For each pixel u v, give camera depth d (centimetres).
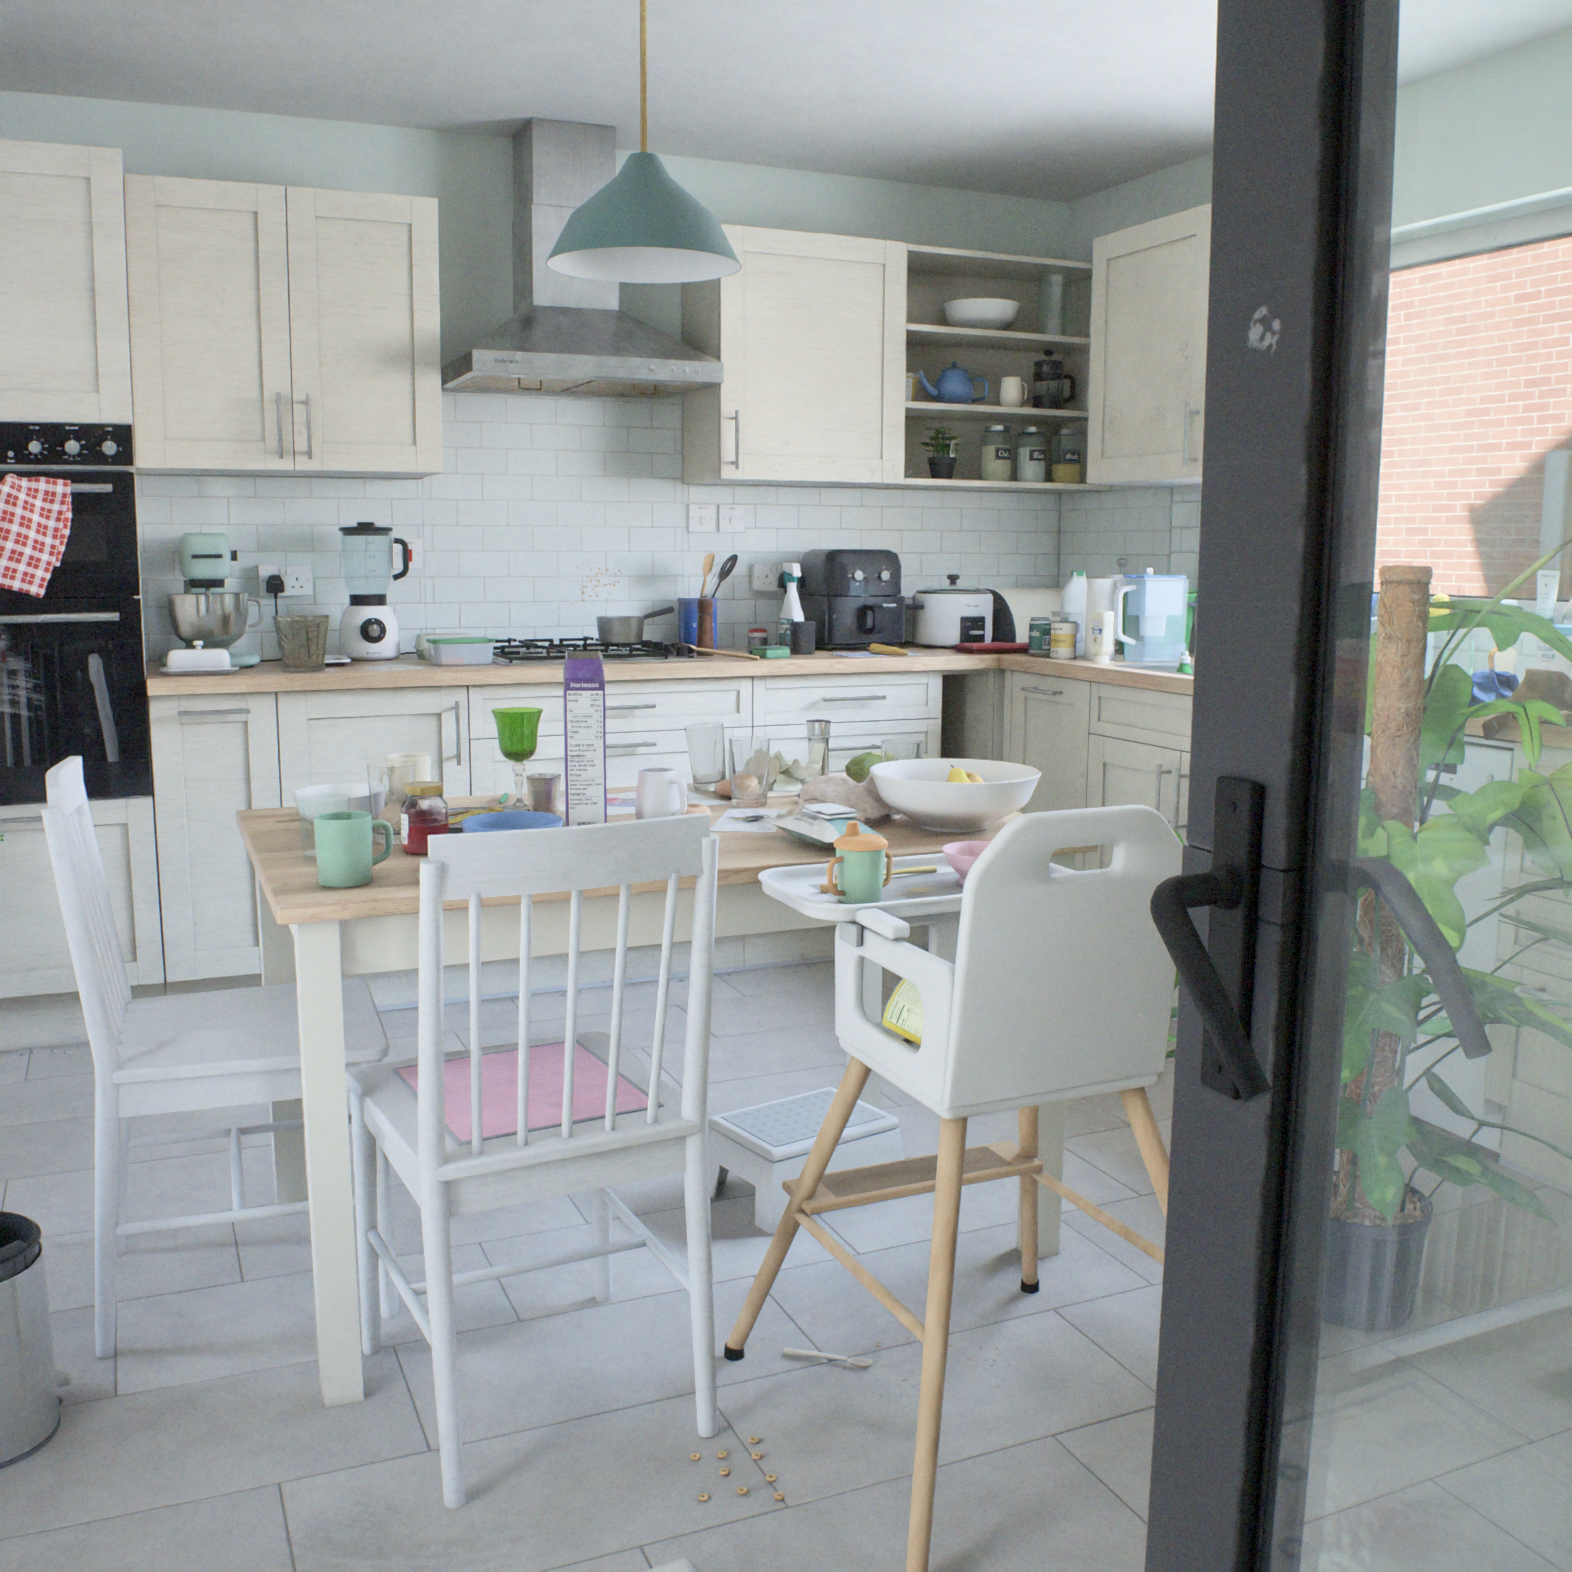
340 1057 205.9
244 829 250.7
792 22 333.6
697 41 346.6
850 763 295.8
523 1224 272.5
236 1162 246.9
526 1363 225.1
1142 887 186.0
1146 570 419.5
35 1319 198.9
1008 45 347.7
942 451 479.5
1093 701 409.5
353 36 341.4
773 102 394.9
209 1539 182.3
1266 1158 82.4
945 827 250.4
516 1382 219.8
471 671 385.5
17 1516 185.4
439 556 438.0
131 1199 280.2
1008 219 497.9
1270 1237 83.3
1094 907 183.8
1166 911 79.4
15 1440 196.4
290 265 380.3
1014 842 176.3
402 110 400.9
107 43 342.4
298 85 377.6
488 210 430.1
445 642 393.9
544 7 324.0
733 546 474.4
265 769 372.2
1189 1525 90.1
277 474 409.1
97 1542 181.0
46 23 327.9
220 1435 204.7
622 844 186.0
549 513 449.3
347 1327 211.7
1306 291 75.5
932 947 213.9
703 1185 203.3
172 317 371.6
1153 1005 192.0
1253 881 81.5
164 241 368.2
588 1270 255.1
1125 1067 192.9
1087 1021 188.2
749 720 423.2
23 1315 196.5
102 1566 176.5
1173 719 379.6
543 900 211.6
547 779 259.5
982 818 246.7
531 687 396.6
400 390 396.7
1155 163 452.9
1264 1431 85.4
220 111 397.6
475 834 178.5
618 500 457.3
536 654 408.2
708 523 468.7
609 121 412.9
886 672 438.4
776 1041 376.5
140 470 384.4
